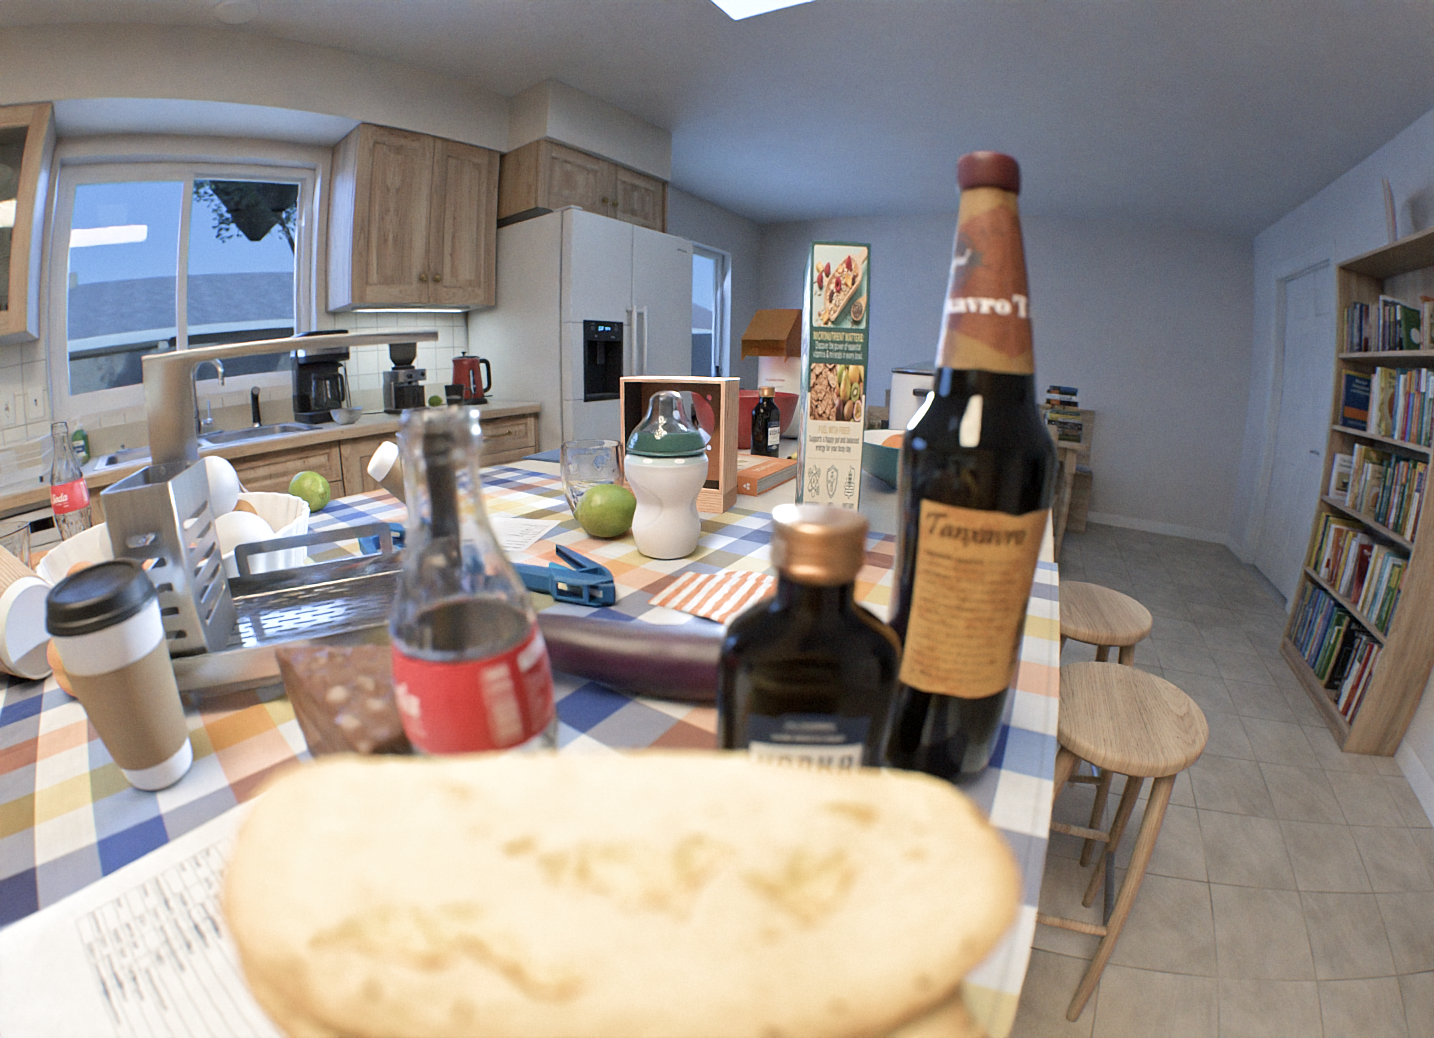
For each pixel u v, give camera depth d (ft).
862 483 2.908
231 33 3.504
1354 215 4.413
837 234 15.332
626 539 1.945
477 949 0.165
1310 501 6.944
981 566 0.650
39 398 3.284
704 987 0.171
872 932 0.208
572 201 7.838
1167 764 1.830
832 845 0.246
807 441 1.699
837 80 6.885
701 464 1.696
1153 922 2.589
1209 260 9.921
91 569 0.546
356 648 0.703
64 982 0.174
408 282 6.737
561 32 5.520
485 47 5.620
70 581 0.501
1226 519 10.895
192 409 0.898
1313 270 6.399
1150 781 4.063
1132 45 4.195
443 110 6.365
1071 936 2.713
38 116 1.918
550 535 1.967
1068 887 3.149
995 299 0.617
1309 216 6.003
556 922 0.182
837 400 1.658
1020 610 0.679
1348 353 4.374
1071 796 4.118
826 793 0.278
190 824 0.518
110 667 0.482
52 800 0.409
